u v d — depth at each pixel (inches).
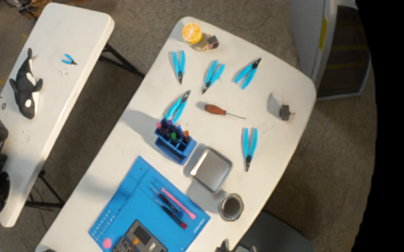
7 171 54.32
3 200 52.03
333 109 33.36
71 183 73.93
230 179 26.57
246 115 27.02
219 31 31.60
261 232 31.16
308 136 37.15
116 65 70.19
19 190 50.09
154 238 30.47
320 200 31.91
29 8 93.82
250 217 23.74
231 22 54.01
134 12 75.02
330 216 28.78
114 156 37.93
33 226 79.54
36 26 62.18
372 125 21.37
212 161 28.53
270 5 47.32
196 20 34.35
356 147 26.61
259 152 24.98
